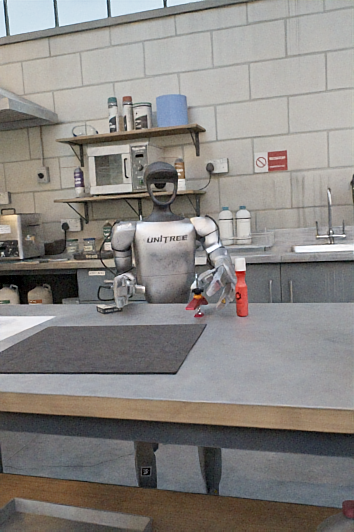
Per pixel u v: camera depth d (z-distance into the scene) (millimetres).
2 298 3296
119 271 1802
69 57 3468
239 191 3253
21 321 1499
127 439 870
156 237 1688
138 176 3079
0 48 3605
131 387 877
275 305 1512
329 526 1135
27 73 3571
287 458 2345
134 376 935
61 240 3629
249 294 2711
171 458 2412
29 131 3621
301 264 2615
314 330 1190
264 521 1467
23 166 3669
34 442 2675
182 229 1713
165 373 935
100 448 2560
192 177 3328
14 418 931
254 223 3251
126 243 1712
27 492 1701
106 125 3452
